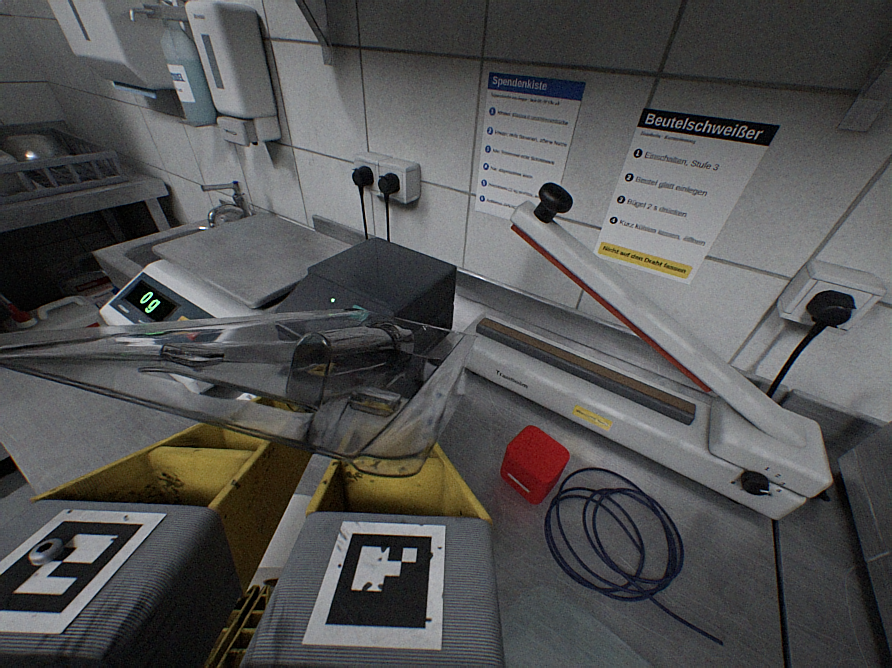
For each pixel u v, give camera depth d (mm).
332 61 644
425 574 54
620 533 396
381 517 63
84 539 57
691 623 336
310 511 64
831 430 499
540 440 416
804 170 409
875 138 369
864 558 378
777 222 445
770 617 344
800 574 375
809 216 426
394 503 82
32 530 58
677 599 350
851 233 414
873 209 395
